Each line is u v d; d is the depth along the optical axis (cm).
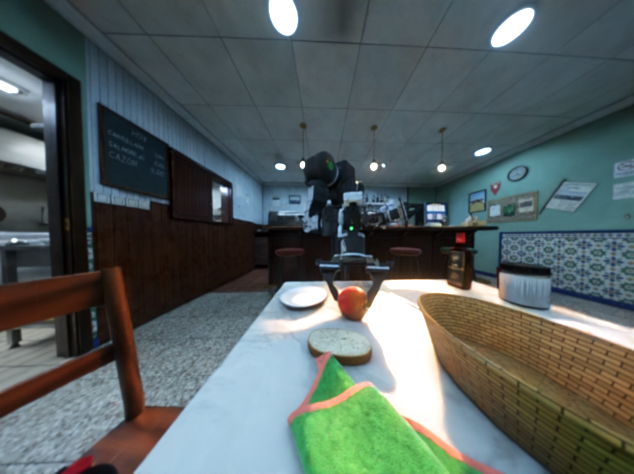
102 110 110.5
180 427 11.6
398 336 22.3
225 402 13.4
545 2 94.6
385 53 122.0
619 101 163.8
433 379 15.6
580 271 194.0
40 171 102.9
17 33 78.8
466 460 9.8
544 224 225.3
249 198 343.6
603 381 12.7
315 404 12.3
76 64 99.0
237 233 294.5
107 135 113.8
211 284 224.6
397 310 30.1
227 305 175.3
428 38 112.6
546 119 191.6
